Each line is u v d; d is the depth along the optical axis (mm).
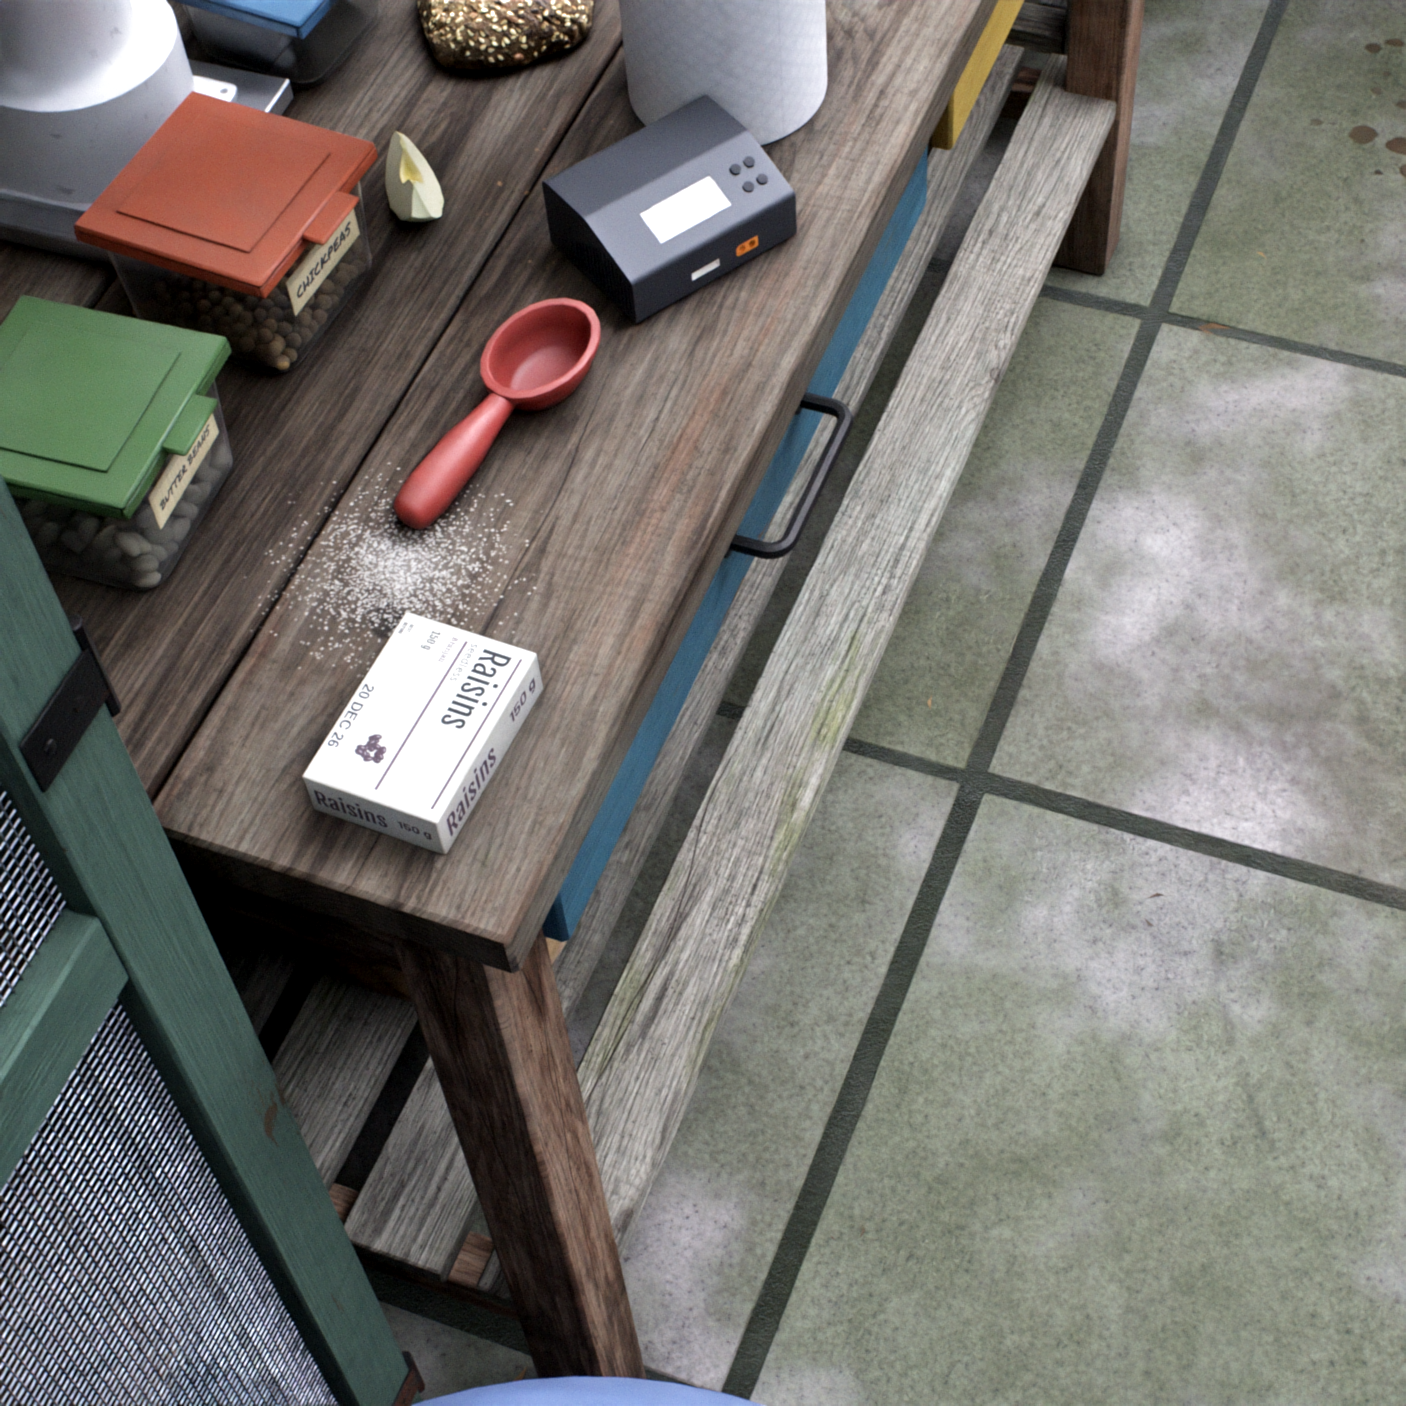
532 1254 1575
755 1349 1902
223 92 1484
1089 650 2286
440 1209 1726
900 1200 1968
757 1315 1918
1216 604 2310
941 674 2278
